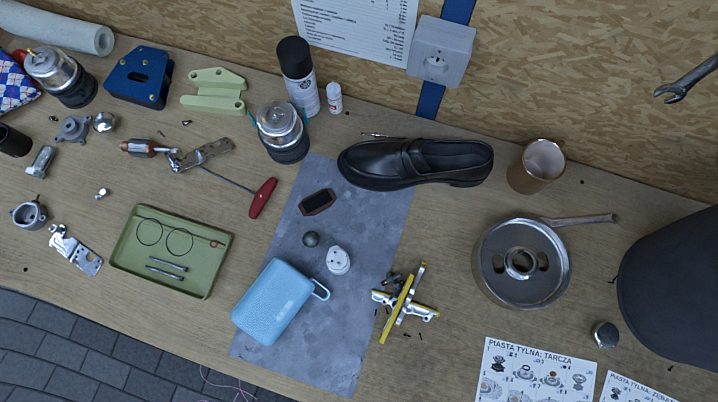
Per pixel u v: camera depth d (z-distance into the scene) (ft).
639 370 2.358
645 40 1.679
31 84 2.839
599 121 2.294
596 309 2.462
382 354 2.403
